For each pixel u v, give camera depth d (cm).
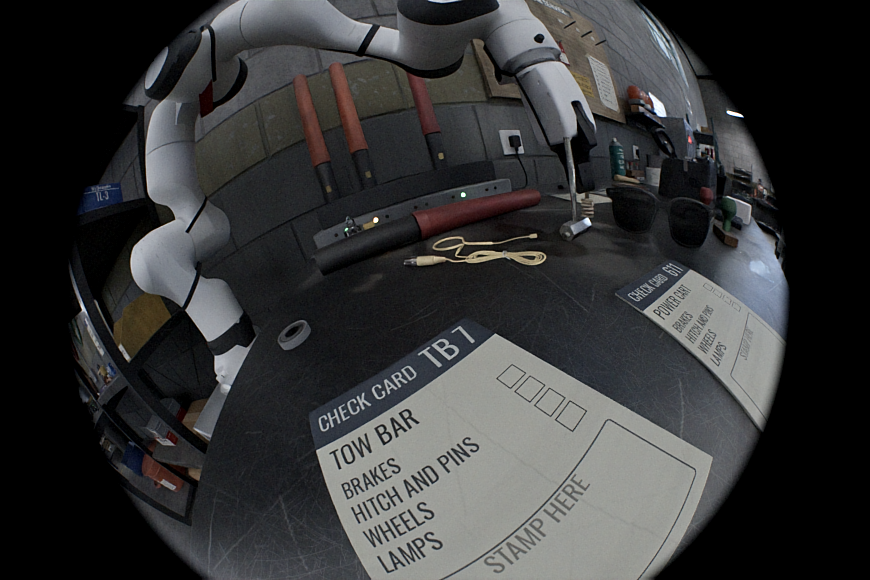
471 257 20.0
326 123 40.2
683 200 9.4
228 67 9.7
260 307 55.6
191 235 21.5
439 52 15.1
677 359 5.2
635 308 8.8
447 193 42.0
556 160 61.4
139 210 21.1
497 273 16.6
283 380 11.6
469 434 6.7
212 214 25.8
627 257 13.2
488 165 43.9
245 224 44.3
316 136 32.4
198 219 22.6
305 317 18.7
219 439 7.3
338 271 28.3
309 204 48.7
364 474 5.9
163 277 16.5
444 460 6.0
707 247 9.5
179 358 48.9
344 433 7.7
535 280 14.3
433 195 41.5
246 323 33.5
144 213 23.7
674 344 5.8
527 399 7.2
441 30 10.7
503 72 16.5
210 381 58.4
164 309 33.8
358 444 7.1
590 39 30.4
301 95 26.6
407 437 7.1
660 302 8.0
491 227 27.8
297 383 11.1
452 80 41.9
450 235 28.7
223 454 6.4
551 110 15.3
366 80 36.9
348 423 8.1
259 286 53.0
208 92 10.4
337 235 39.3
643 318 8.0
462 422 7.2
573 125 14.6
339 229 39.1
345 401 9.3
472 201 29.6
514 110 49.9
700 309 5.9
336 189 39.4
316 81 32.8
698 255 9.4
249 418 8.9
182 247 19.8
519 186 62.9
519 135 53.4
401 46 15.6
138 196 20.0
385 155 48.9
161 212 28.6
